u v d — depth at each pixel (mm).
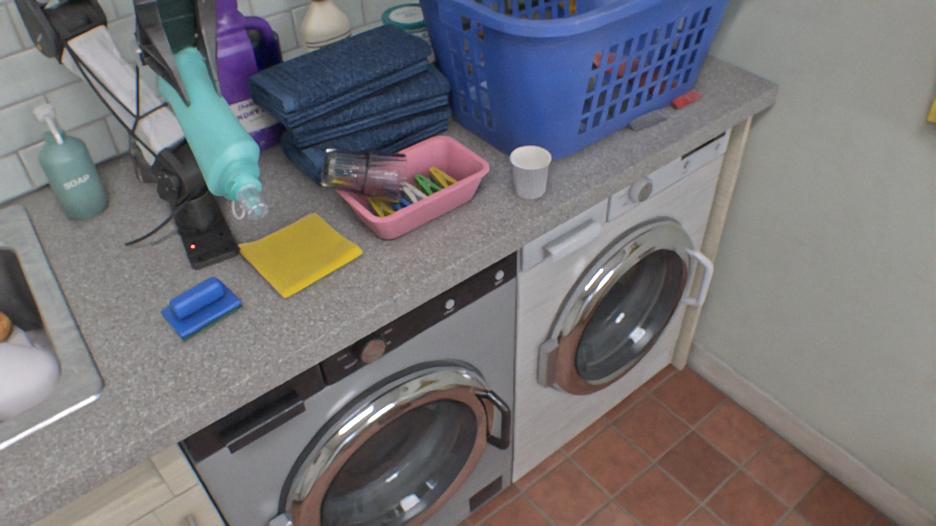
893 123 1209
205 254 989
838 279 1454
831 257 1445
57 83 1074
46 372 856
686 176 1435
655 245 1401
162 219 1070
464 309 1172
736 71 1384
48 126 993
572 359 1427
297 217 1063
